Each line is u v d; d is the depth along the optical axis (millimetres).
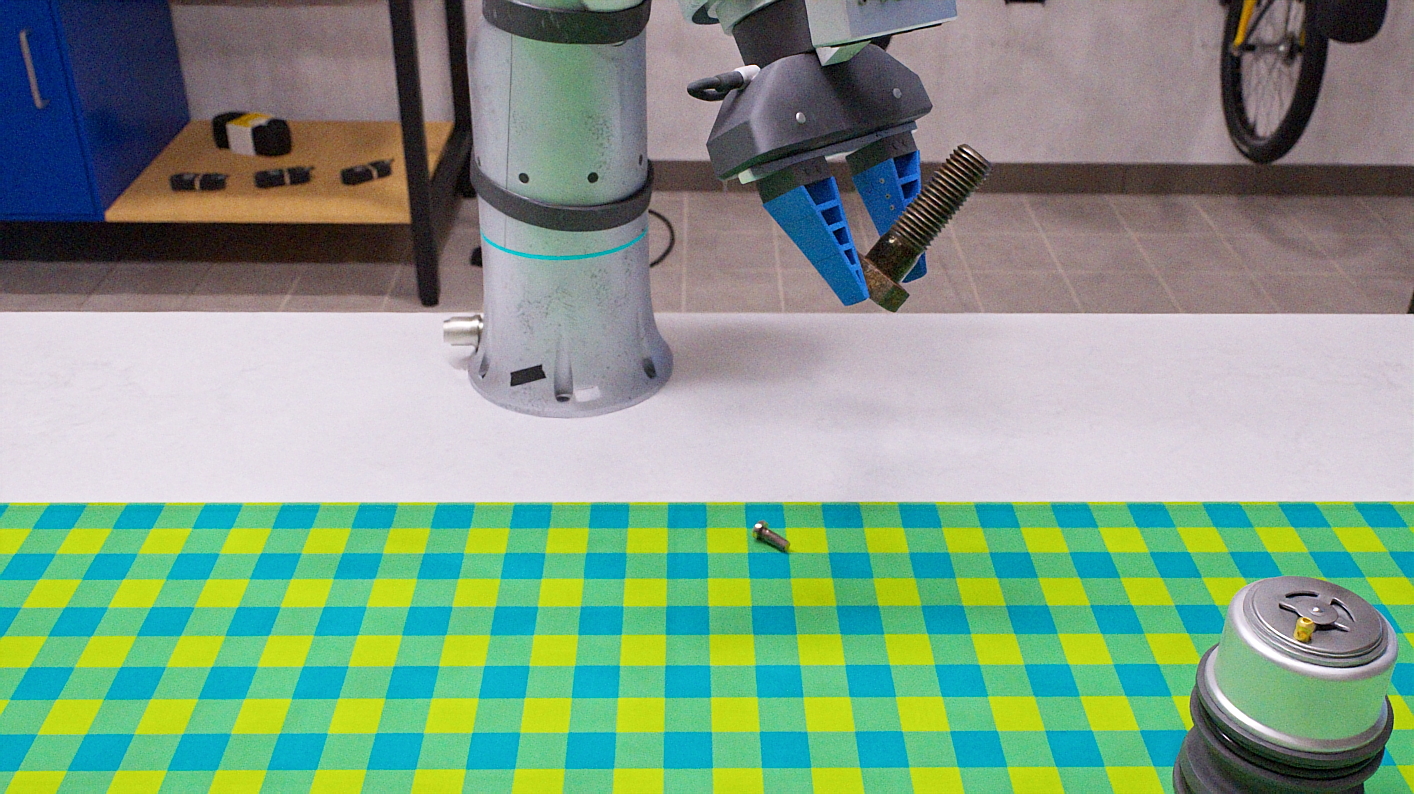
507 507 942
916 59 3360
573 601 856
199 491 956
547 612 847
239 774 731
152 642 820
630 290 1039
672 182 3501
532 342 1034
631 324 1051
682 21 3312
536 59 928
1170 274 3122
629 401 1056
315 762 739
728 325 1176
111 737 753
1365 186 3517
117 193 2927
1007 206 3452
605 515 935
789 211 737
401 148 3195
